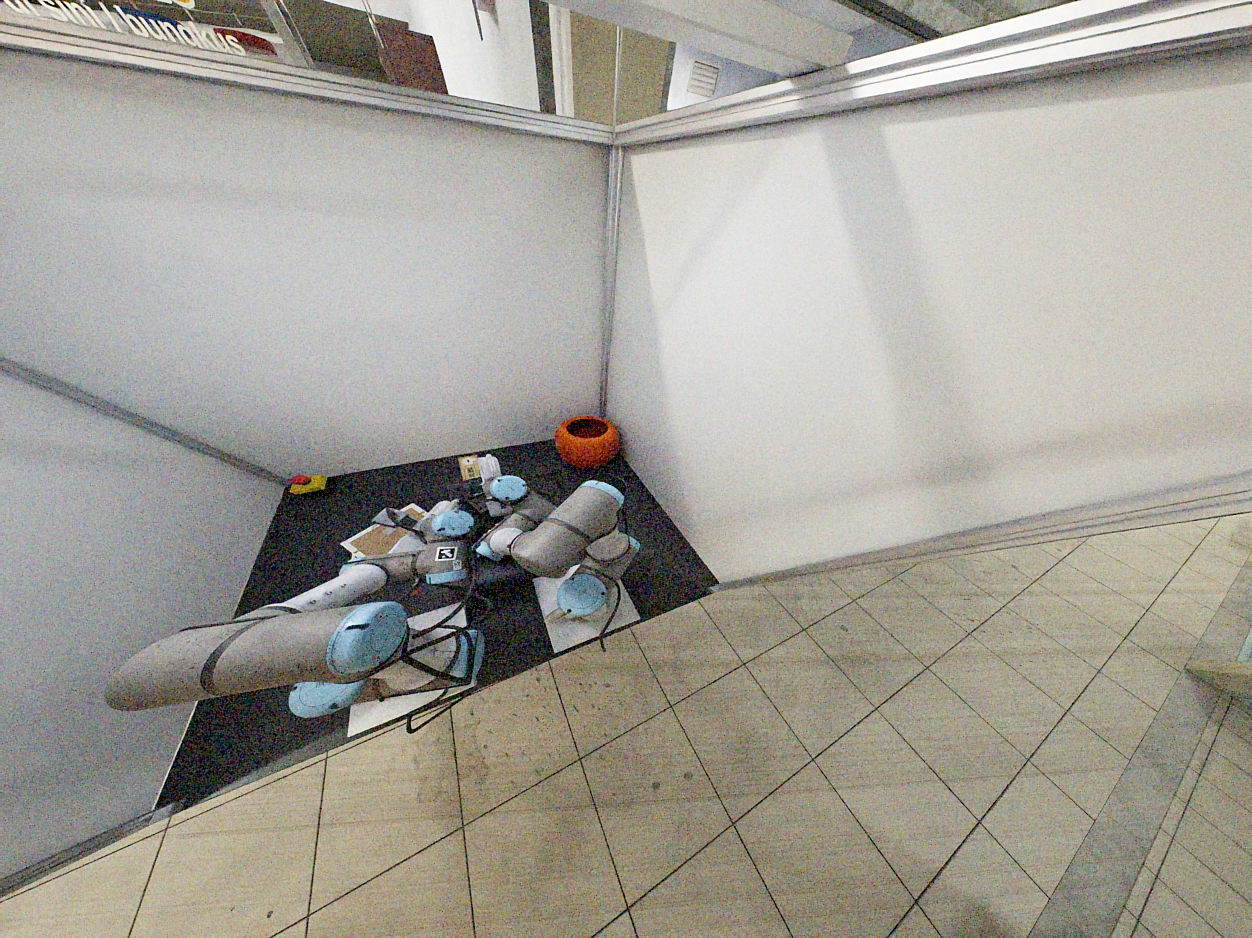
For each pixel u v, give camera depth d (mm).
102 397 489
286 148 336
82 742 359
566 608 431
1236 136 113
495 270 514
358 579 367
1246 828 920
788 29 176
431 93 327
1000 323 180
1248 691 1157
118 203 331
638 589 657
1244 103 110
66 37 246
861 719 1056
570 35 604
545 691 1048
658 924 724
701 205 340
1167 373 141
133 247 362
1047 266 159
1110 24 119
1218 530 1936
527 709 1008
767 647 1209
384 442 789
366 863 758
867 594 1415
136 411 525
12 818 304
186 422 571
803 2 2271
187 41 533
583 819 838
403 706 470
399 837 792
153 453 544
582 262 550
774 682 1120
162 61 266
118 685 193
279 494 768
